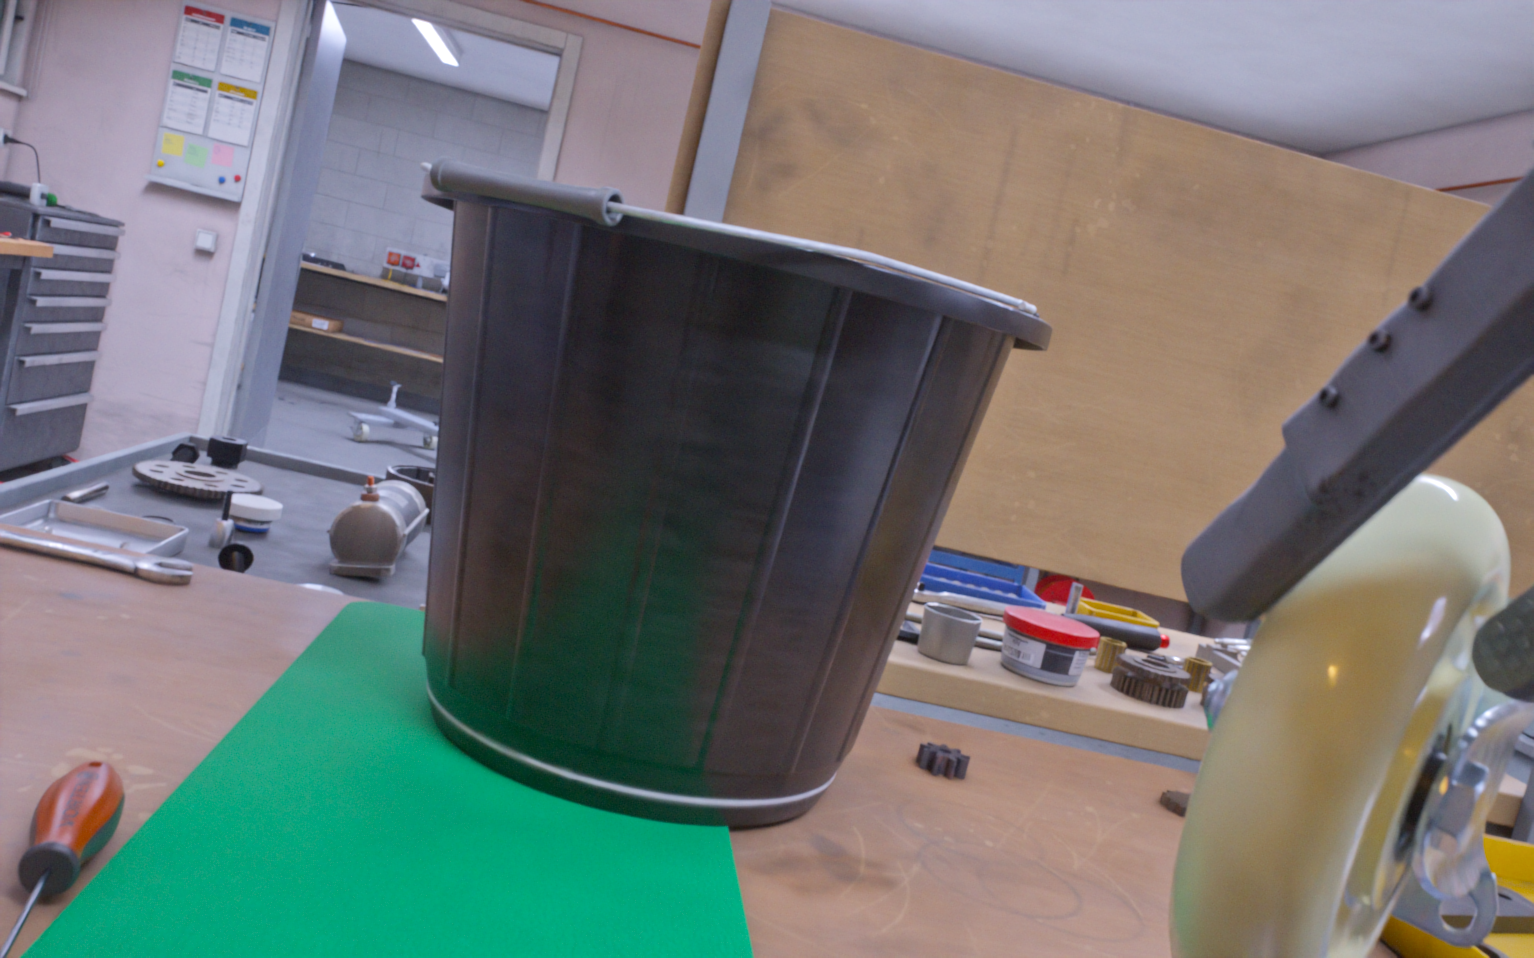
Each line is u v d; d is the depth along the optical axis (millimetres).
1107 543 1079
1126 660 1172
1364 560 237
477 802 574
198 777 531
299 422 7811
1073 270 1051
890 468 585
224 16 4844
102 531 1024
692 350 543
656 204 5093
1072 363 1060
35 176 4857
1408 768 248
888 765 785
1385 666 227
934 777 784
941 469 617
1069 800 803
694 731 585
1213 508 1085
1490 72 3850
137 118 4870
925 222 1035
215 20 4843
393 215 9681
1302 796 225
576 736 586
